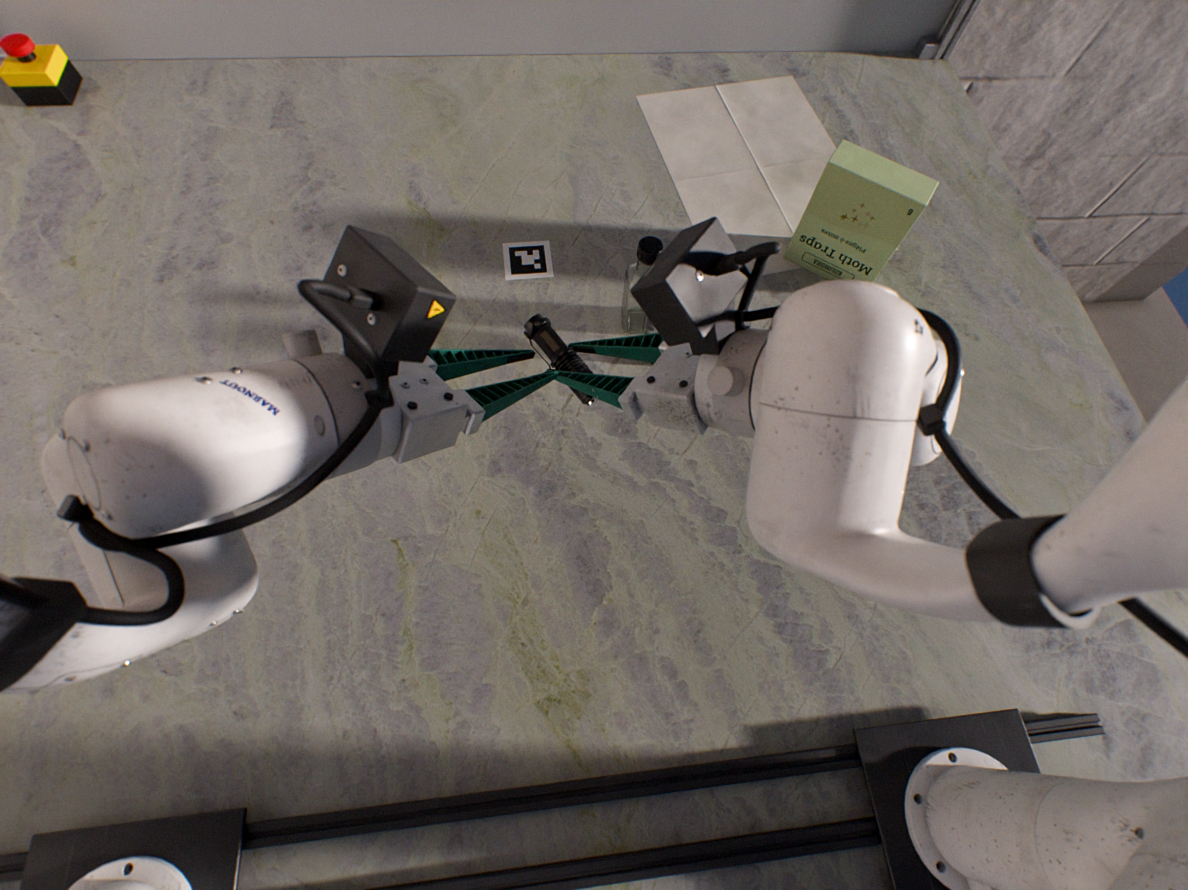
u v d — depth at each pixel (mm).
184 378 297
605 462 733
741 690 631
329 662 620
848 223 784
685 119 1007
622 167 950
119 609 278
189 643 620
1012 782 484
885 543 270
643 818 577
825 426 269
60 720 584
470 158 940
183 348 767
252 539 669
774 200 938
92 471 265
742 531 706
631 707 618
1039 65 1225
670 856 548
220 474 289
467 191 910
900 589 238
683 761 600
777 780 597
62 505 298
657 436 752
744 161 971
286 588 649
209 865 521
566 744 600
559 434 746
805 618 667
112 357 756
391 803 571
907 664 652
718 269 359
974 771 542
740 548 697
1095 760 622
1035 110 1323
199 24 955
